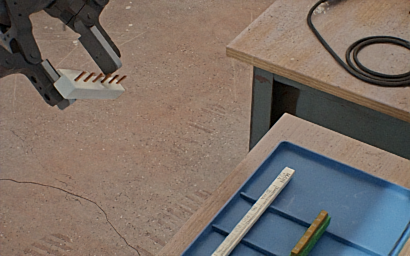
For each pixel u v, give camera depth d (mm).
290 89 1336
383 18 1338
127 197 2250
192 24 2877
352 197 1017
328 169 1053
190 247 941
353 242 953
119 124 2477
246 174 1052
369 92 1194
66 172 2323
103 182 2293
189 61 2716
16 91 2593
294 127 1120
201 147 2403
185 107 2538
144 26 2867
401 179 1046
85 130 2456
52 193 2261
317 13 1348
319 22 1328
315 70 1233
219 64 2705
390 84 1201
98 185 2284
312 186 1030
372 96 1187
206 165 2347
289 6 1363
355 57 1248
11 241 2131
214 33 2836
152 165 2345
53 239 2137
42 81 645
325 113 1324
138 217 2196
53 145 2406
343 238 957
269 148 1089
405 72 1230
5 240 2134
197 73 2668
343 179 1040
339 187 1029
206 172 2325
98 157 2369
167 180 2300
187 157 2371
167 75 2659
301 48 1275
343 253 950
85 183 2290
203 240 962
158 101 2559
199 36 2823
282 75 1249
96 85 666
